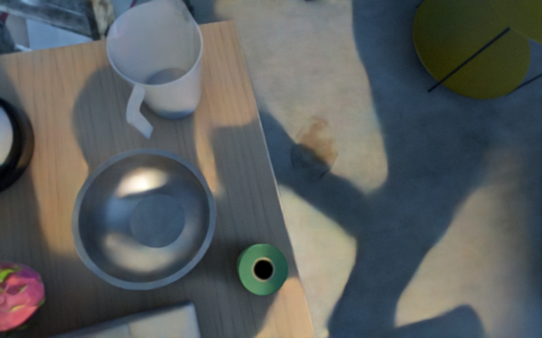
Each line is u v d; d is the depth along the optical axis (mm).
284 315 513
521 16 1193
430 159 1584
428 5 1666
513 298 1486
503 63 1643
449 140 1616
